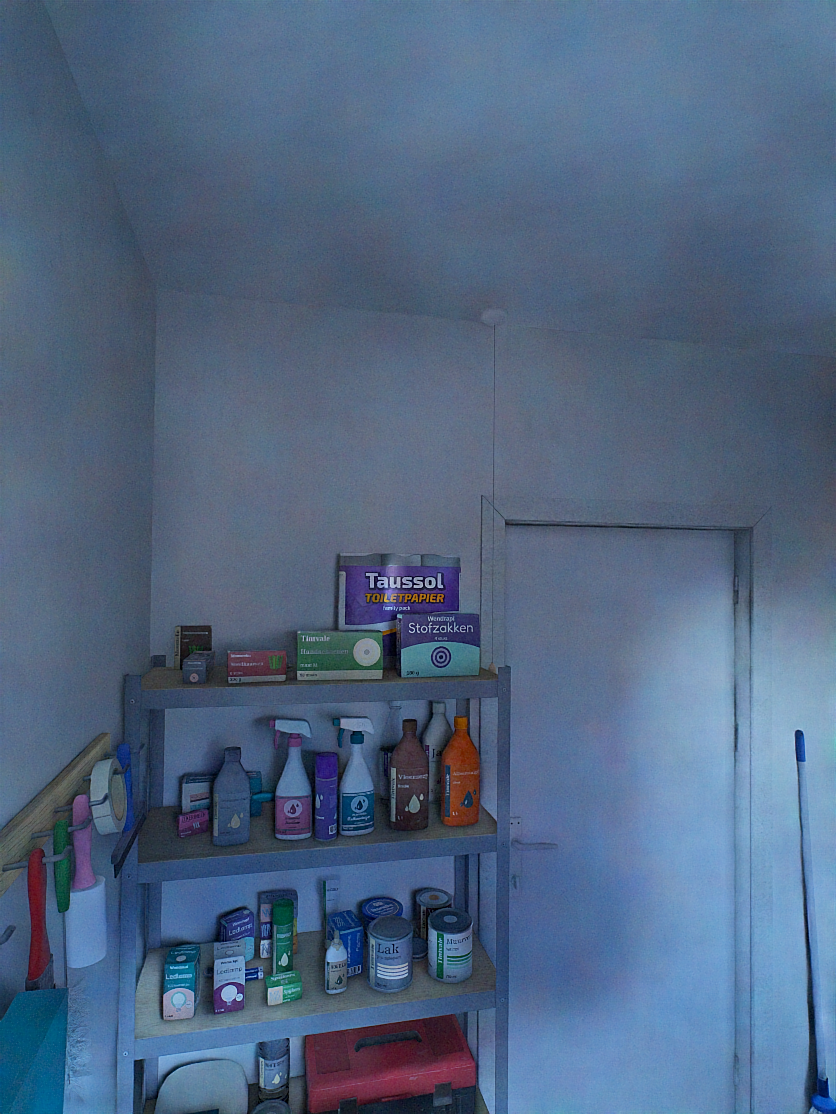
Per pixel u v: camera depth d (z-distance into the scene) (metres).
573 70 0.965
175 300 1.742
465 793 1.580
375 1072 1.535
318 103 1.038
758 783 2.094
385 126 1.090
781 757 2.133
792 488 2.162
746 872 2.110
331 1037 1.646
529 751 2.007
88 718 1.125
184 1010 1.417
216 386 1.761
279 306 1.802
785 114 1.052
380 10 0.865
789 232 1.413
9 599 0.772
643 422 2.044
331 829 1.488
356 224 1.397
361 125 1.088
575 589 2.051
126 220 1.362
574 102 1.030
